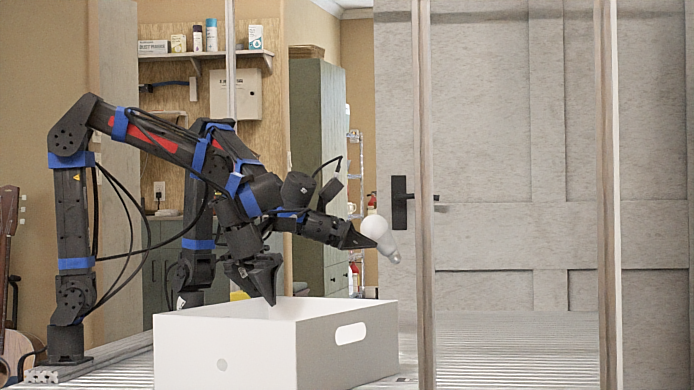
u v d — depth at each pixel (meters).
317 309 2.051
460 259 3.269
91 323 4.231
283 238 6.920
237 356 1.748
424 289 1.452
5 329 4.061
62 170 2.002
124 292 4.621
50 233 4.252
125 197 4.647
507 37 3.256
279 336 1.712
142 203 6.953
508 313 2.853
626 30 3.203
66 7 4.232
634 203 3.190
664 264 3.179
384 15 3.298
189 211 2.590
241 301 2.028
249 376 1.738
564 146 3.220
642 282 3.202
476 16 3.270
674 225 3.173
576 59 3.226
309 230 2.366
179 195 7.026
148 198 7.064
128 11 4.708
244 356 1.742
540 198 3.232
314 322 1.744
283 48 6.919
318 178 8.445
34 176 4.263
